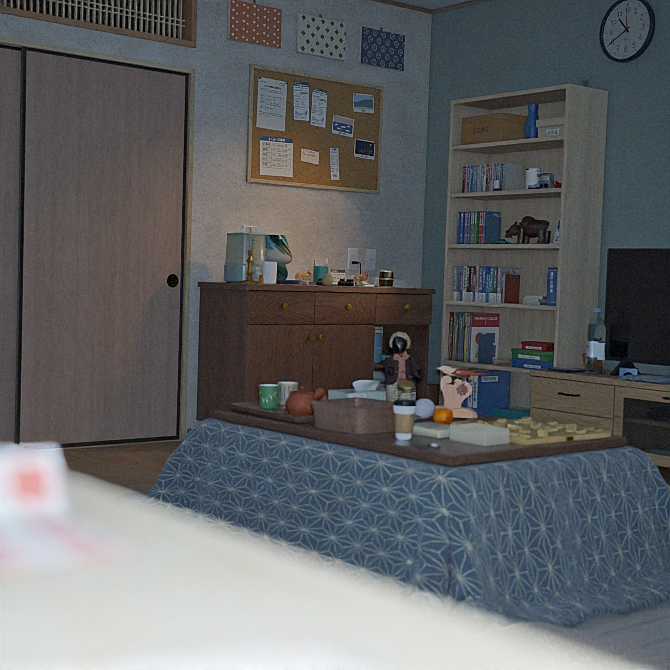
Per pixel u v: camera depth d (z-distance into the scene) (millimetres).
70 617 365
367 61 6331
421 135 6647
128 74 5477
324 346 5728
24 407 5256
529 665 334
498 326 6150
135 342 5589
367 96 6361
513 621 2718
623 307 5271
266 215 6003
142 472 4818
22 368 5238
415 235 6668
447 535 2773
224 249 5854
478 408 5991
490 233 5998
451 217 6119
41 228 5252
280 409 3708
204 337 5728
